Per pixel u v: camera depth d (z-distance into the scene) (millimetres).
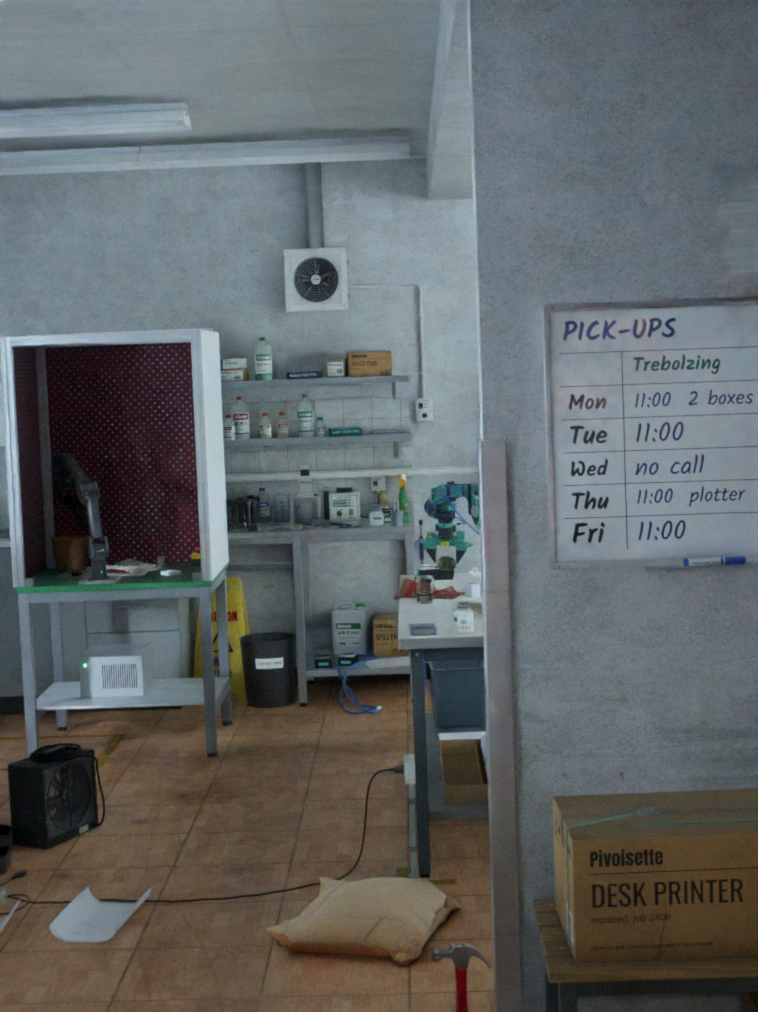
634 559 3664
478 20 3578
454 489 5988
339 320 8632
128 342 7679
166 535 7794
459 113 5580
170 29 5190
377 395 8662
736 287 3617
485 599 3678
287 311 8512
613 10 3571
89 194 8599
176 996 4442
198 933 4936
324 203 8582
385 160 8557
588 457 3646
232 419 8558
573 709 3703
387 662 8258
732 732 3702
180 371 7727
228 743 7440
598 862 3305
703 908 3314
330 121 7285
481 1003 4317
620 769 3713
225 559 7664
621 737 3707
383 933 4634
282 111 6949
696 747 3706
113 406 7745
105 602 8123
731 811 3460
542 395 3645
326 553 8738
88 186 8595
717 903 3313
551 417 3637
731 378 3626
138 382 7734
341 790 6545
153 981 4558
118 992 4485
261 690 8179
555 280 3623
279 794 6518
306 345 8646
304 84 6301
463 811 5374
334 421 8670
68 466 7395
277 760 7084
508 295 3627
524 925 3748
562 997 3298
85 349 7724
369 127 7515
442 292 8610
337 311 8628
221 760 7120
